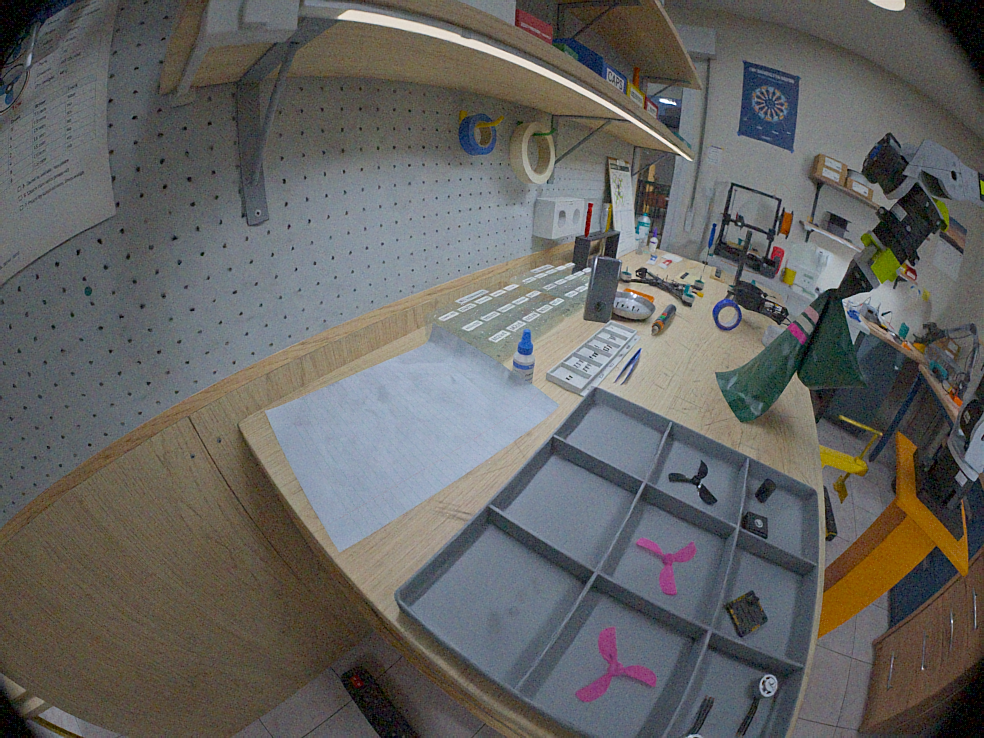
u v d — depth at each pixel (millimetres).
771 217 1766
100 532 208
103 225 159
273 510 435
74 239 137
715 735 114
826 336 302
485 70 289
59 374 155
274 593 478
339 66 234
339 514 271
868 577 279
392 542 255
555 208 646
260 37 95
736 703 129
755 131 1549
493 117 476
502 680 170
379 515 275
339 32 153
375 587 222
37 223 95
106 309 188
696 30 1315
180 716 297
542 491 302
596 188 859
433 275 530
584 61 346
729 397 423
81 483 187
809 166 1401
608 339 537
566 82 291
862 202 1195
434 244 504
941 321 963
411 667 762
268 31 92
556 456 337
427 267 513
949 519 141
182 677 315
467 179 497
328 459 320
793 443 349
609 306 575
